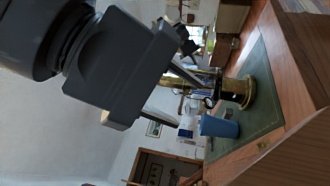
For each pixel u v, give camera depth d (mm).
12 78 1318
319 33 242
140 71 117
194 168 4733
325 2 1060
